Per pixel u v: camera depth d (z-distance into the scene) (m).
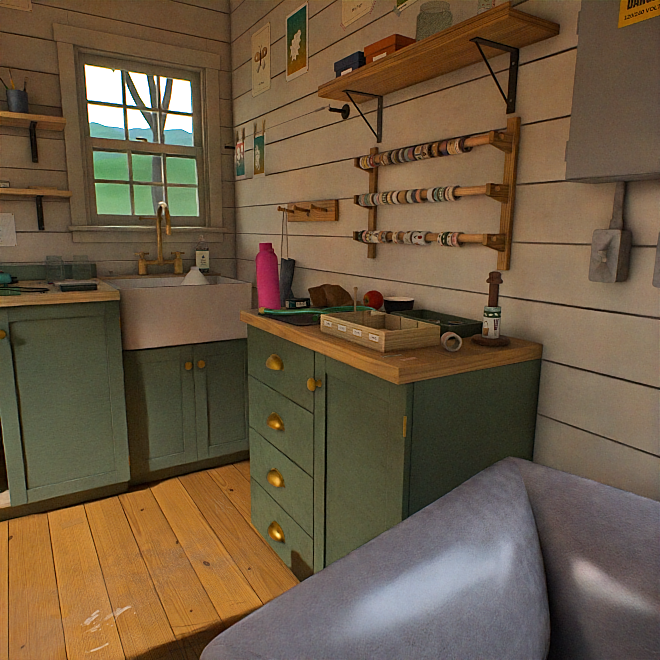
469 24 1.149
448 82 1.443
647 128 0.919
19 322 1.906
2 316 1.869
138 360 2.186
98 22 2.386
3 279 2.111
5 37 2.216
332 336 1.316
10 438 1.948
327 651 0.564
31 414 1.978
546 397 1.263
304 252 2.237
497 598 0.710
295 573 1.590
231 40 2.702
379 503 1.179
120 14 2.427
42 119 2.150
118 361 2.107
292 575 1.744
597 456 1.164
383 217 1.746
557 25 1.141
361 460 1.227
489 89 1.326
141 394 2.223
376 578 0.651
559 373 1.227
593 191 1.116
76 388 2.047
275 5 2.259
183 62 2.591
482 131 1.358
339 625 0.587
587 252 1.140
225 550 1.875
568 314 1.193
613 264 1.046
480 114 1.358
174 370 2.282
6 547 1.878
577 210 1.151
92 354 2.057
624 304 1.081
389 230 1.725
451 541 0.742
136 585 1.686
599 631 0.753
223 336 2.372
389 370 1.049
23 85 2.277
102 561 1.805
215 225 2.816
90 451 2.114
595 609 0.761
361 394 1.202
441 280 1.537
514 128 1.253
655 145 0.911
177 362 2.283
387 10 1.635
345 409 1.268
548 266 1.226
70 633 1.484
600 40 0.976
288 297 2.303
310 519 1.470
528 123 1.242
